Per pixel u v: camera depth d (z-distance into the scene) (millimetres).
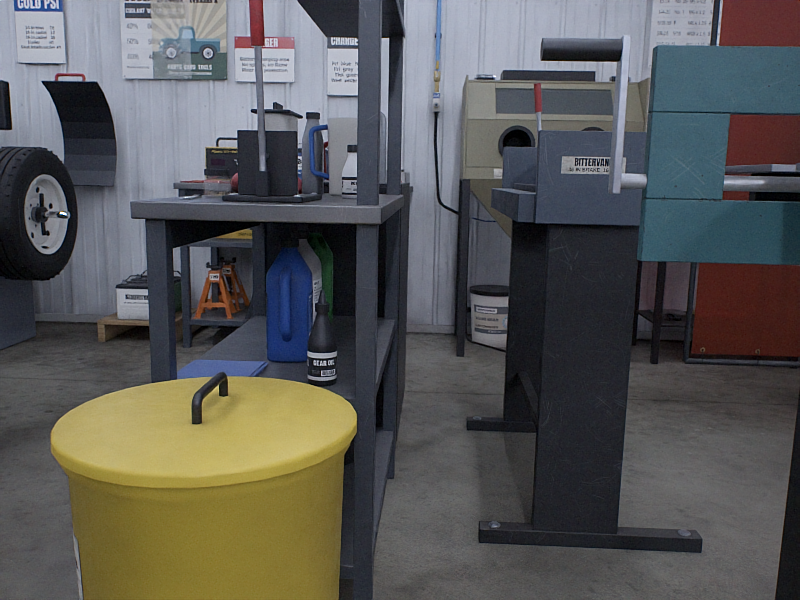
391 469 2341
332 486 1125
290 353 1710
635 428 2874
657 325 3856
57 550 1864
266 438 1052
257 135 1459
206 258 4569
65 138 4422
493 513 2120
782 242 871
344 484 1913
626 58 843
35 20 4354
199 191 3899
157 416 1132
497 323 4165
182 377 1533
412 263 4505
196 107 4416
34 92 4451
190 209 1385
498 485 2314
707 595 1721
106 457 984
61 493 2192
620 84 849
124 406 1180
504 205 2153
